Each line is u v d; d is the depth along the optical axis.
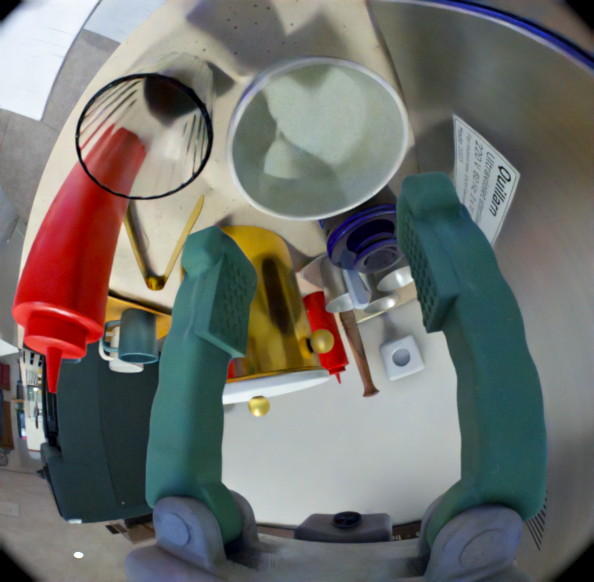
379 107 0.131
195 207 0.230
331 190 0.190
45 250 0.071
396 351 0.481
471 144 0.104
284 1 0.080
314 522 0.056
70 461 0.239
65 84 0.403
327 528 0.052
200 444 0.052
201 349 0.064
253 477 0.563
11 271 0.699
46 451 0.238
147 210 0.217
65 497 0.176
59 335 0.070
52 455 0.217
